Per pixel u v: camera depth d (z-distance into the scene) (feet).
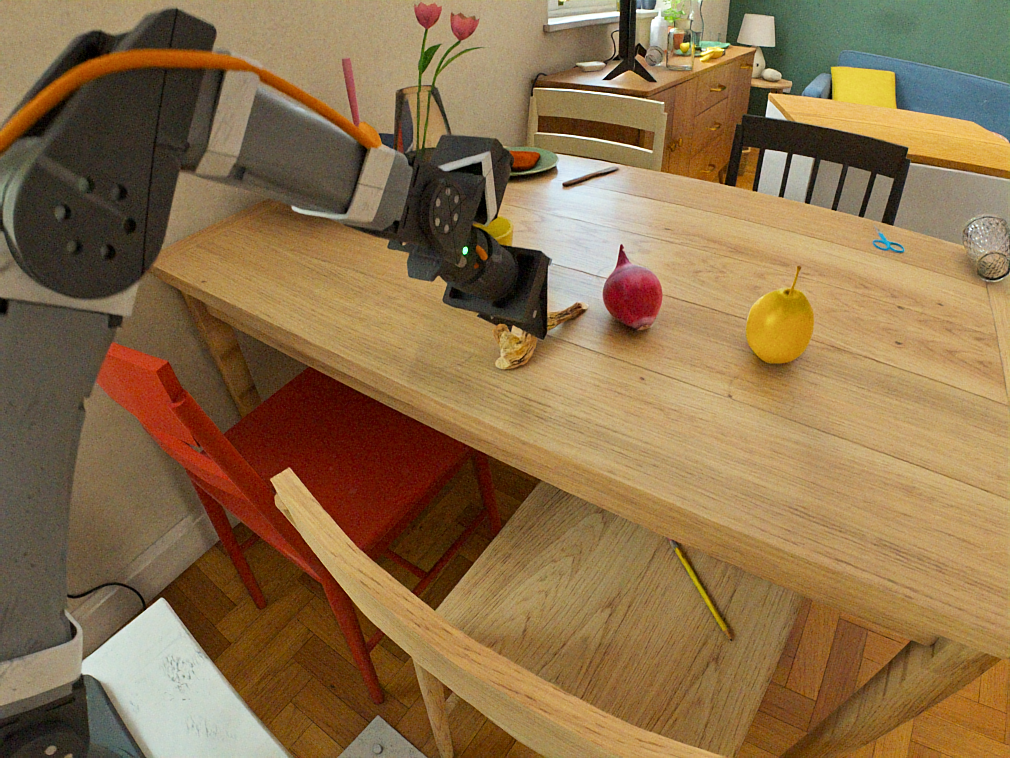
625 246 2.745
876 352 1.997
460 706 3.209
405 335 2.197
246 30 3.082
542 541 2.516
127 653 1.116
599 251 2.709
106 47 0.661
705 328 2.160
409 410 2.378
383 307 2.373
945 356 1.959
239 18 3.007
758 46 10.613
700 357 2.014
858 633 3.383
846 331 2.114
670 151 6.337
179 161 0.643
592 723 0.766
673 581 2.312
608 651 2.079
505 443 1.800
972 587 1.194
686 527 1.528
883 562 1.291
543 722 0.805
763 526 1.419
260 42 3.199
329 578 2.373
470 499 4.552
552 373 1.974
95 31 0.647
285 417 3.243
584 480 1.672
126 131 0.564
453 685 0.980
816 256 2.636
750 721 1.808
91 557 3.273
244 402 3.675
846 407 1.765
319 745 2.990
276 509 1.971
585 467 1.632
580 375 1.959
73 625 0.721
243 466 1.789
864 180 4.019
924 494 1.449
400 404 2.394
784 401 1.805
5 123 0.593
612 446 1.685
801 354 2.006
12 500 0.573
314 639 3.572
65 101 0.671
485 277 1.623
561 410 1.821
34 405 0.582
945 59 9.216
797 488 1.512
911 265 2.561
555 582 2.343
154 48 0.558
